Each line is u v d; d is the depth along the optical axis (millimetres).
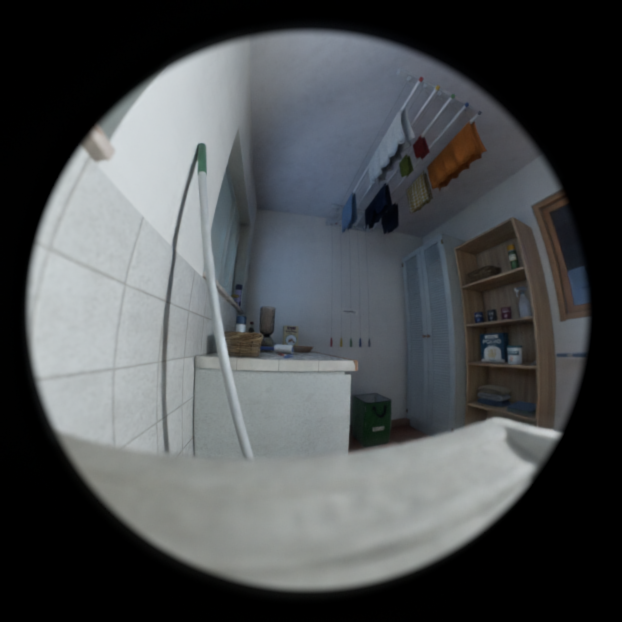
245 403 645
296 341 1809
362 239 2307
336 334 2043
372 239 2337
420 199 1304
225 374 396
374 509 106
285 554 72
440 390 1592
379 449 167
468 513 90
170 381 459
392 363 2118
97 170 181
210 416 614
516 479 105
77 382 184
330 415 696
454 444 159
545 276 1065
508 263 1360
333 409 702
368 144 1265
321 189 1790
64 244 159
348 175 1594
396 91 852
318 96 937
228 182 1239
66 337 171
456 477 126
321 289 2092
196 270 628
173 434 453
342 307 2106
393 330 2187
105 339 242
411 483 126
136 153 253
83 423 184
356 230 2312
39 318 134
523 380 1169
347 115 1053
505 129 882
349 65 741
